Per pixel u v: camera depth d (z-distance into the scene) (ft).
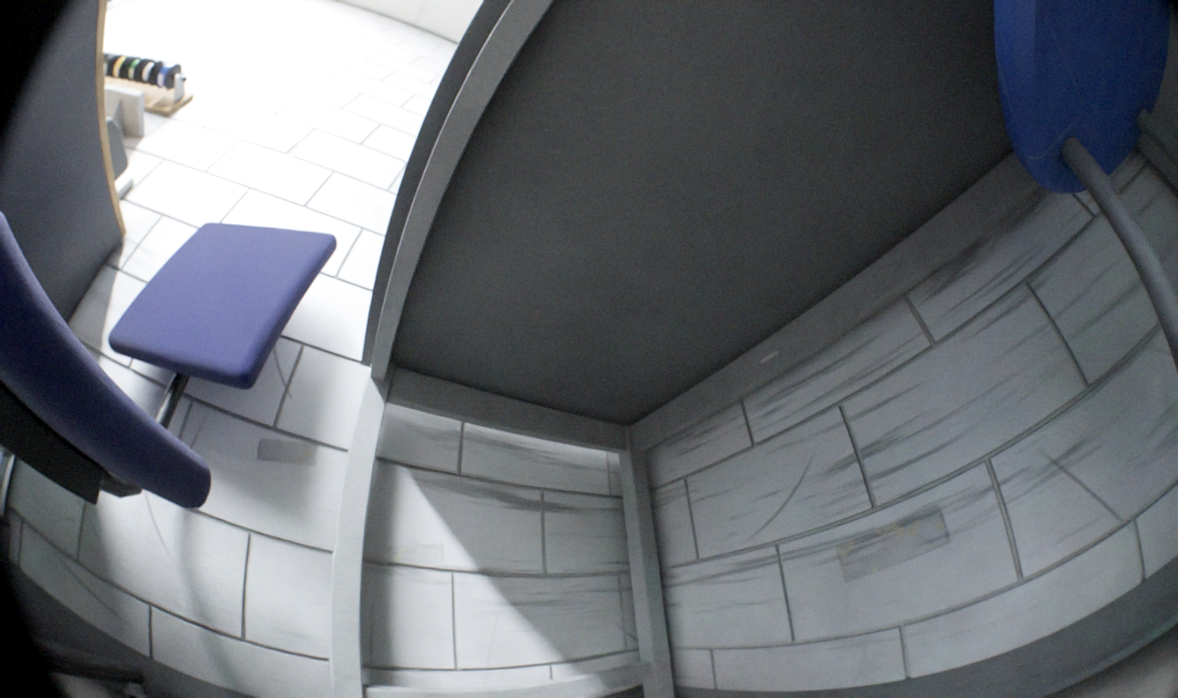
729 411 2.591
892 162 1.239
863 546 1.528
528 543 2.360
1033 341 1.041
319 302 2.172
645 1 0.778
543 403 2.703
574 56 0.915
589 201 1.391
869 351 1.845
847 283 1.890
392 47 4.552
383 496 1.906
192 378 1.277
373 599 1.527
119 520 0.548
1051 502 0.787
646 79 1.001
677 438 2.931
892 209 1.459
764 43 0.884
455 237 1.441
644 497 2.835
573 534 2.614
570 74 0.965
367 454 1.724
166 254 1.277
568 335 2.077
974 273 1.369
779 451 2.163
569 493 2.818
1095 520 0.551
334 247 1.963
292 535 1.399
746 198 1.426
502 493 2.449
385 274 1.534
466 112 0.900
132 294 0.991
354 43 3.914
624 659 2.222
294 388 1.804
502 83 0.956
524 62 0.909
